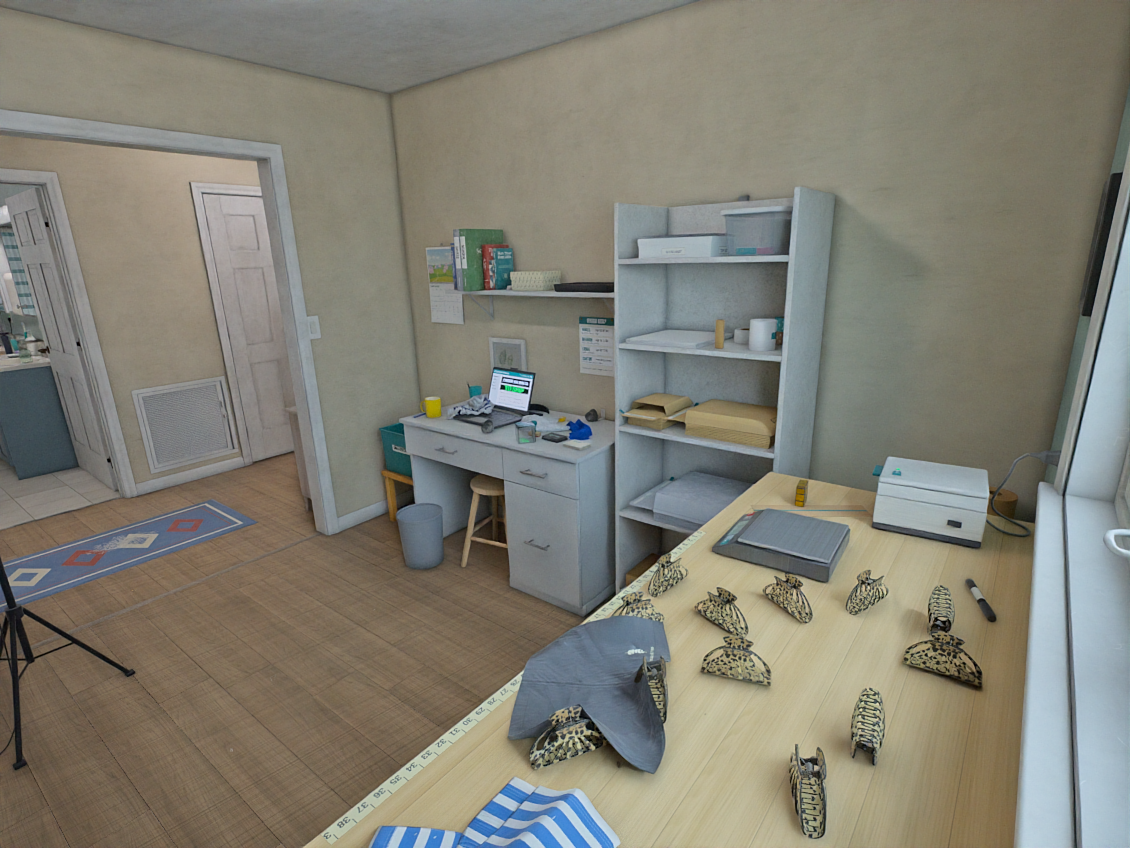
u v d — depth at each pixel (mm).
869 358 2169
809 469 2404
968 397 2010
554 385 3133
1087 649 720
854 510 1548
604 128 2597
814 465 2388
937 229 1950
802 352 2077
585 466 2478
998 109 1786
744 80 2201
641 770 786
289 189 3012
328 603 2794
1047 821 518
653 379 2610
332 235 3229
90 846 1648
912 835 690
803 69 2075
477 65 2905
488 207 3116
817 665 976
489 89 2927
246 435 4704
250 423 4725
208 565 3177
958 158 1872
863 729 765
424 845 683
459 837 694
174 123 2585
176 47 2548
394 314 3616
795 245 1854
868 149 2014
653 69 2401
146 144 2519
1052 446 1843
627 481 2570
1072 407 1170
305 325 3171
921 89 1887
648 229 2389
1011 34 1729
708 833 699
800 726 852
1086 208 1720
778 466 2064
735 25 2175
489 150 3020
